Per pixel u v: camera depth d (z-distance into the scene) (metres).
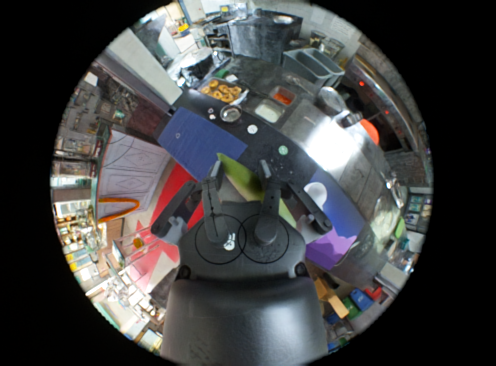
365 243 0.307
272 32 0.621
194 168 0.416
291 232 0.054
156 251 1.662
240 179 0.120
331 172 0.477
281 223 0.059
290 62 0.558
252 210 0.068
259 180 0.124
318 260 0.349
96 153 0.405
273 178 0.092
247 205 0.071
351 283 0.303
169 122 0.440
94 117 0.897
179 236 0.056
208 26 0.705
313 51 0.487
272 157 0.380
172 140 0.433
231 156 0.397
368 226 0.309
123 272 1.993
